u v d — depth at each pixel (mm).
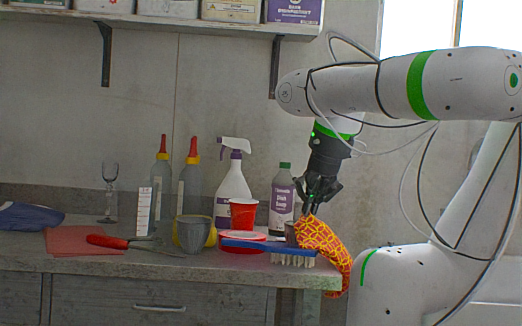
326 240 1649
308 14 1930
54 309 1560
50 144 2108
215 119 2117
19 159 2108
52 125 2103
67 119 2103
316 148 1587
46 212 1930
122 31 2087
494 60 1096
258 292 1572
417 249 1324
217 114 2116
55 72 2090
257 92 2114
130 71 2097
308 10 1929
